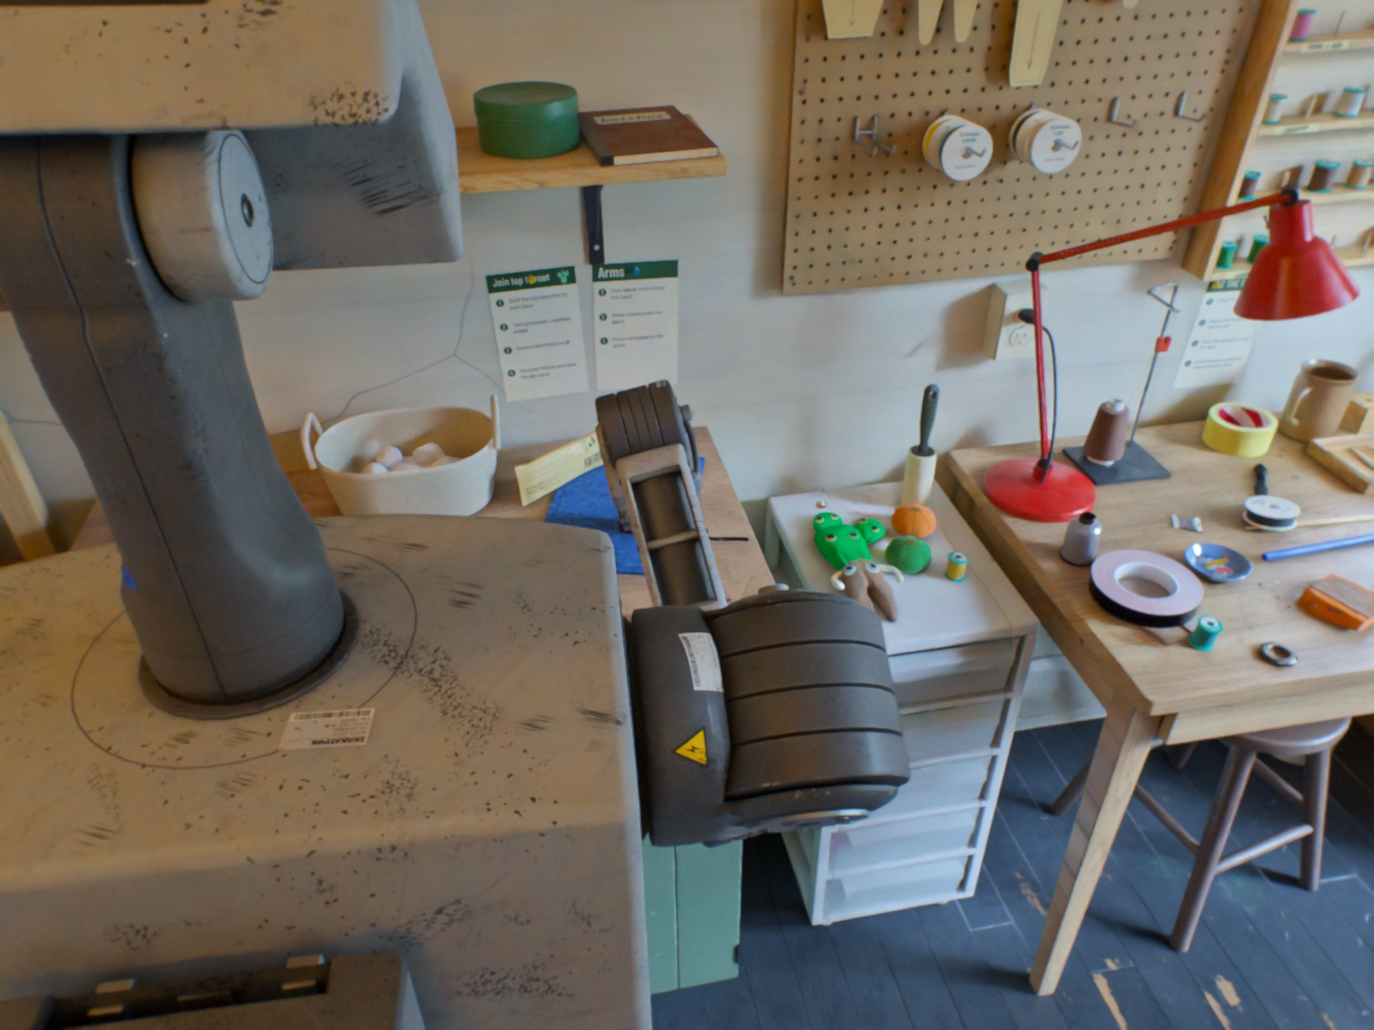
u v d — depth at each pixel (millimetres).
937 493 1686
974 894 1848
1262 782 2055
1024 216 1489
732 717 442
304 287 1367
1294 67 1459
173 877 317
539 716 360
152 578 331
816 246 1451
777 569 1743
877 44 1309
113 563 438
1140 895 1846
